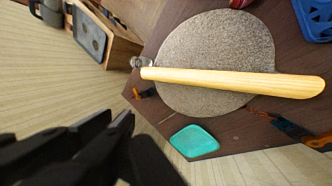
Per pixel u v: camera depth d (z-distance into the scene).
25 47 0.403
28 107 0.284
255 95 0.138
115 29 0.647
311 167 0.126
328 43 0.101
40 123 0.278
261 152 0.178
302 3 0.094
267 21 0.113
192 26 0.141
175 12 0.150
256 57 0.123
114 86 0.596
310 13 0.092
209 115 0.185
